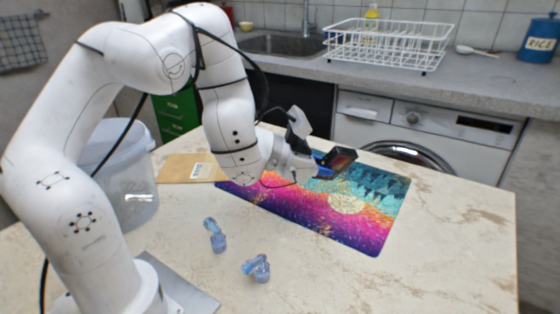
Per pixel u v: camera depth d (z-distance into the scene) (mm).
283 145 564
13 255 596
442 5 1306
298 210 685
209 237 626
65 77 386
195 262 573
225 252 592
